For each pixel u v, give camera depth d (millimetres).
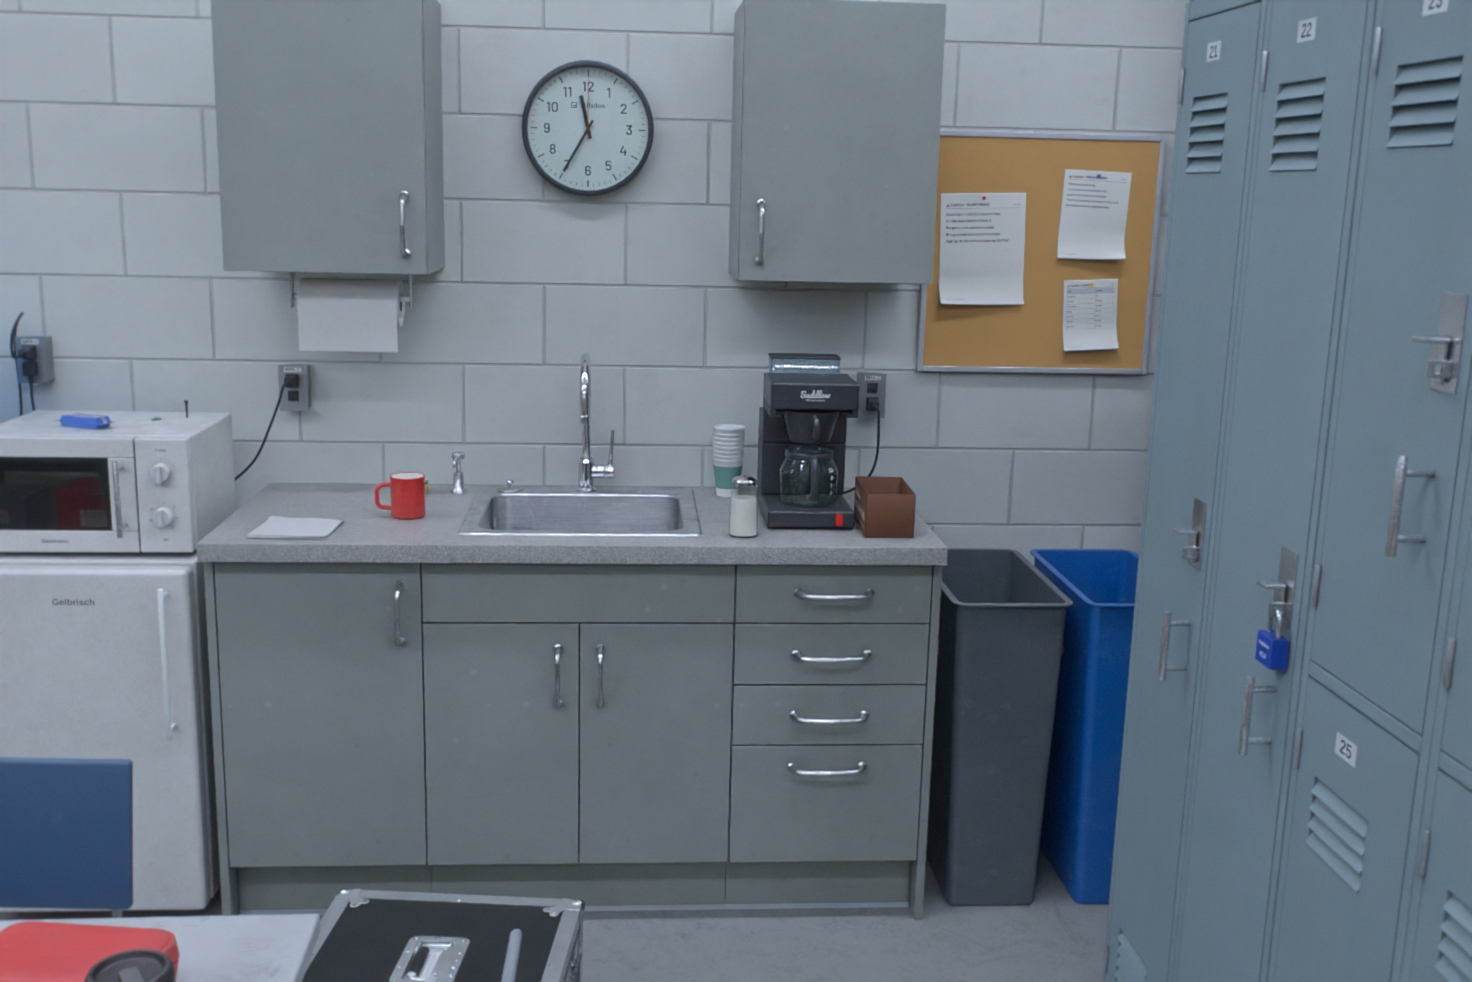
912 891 3307
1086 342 3597
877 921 3276
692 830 3201
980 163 3496
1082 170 3516
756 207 3172
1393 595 1662
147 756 3091
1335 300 1804
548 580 3059
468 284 3490
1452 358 1545
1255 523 2026
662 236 3498
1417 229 1619
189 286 3446
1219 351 2154
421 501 3208
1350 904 1754
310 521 3128
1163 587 2368
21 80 3324
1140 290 3589
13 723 3056
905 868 3327
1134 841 2491
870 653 3138
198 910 3254
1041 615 3194
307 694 3075
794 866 3307
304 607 3034
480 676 3093
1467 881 1512
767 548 3036
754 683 3139
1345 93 1784
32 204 3383
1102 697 3251
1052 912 3336
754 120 3133
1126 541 3743
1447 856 1549
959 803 3290
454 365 3529
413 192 3115
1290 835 1914
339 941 2544
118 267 3426
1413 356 1625
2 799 2067
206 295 3453
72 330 3449
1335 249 1805
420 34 3048
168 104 3357
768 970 3060
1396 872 1651
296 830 3137
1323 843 1832
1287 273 1935
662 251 3506
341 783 3122
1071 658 3362
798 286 3546
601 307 3524
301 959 1703
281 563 3011
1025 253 3550
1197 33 2248
